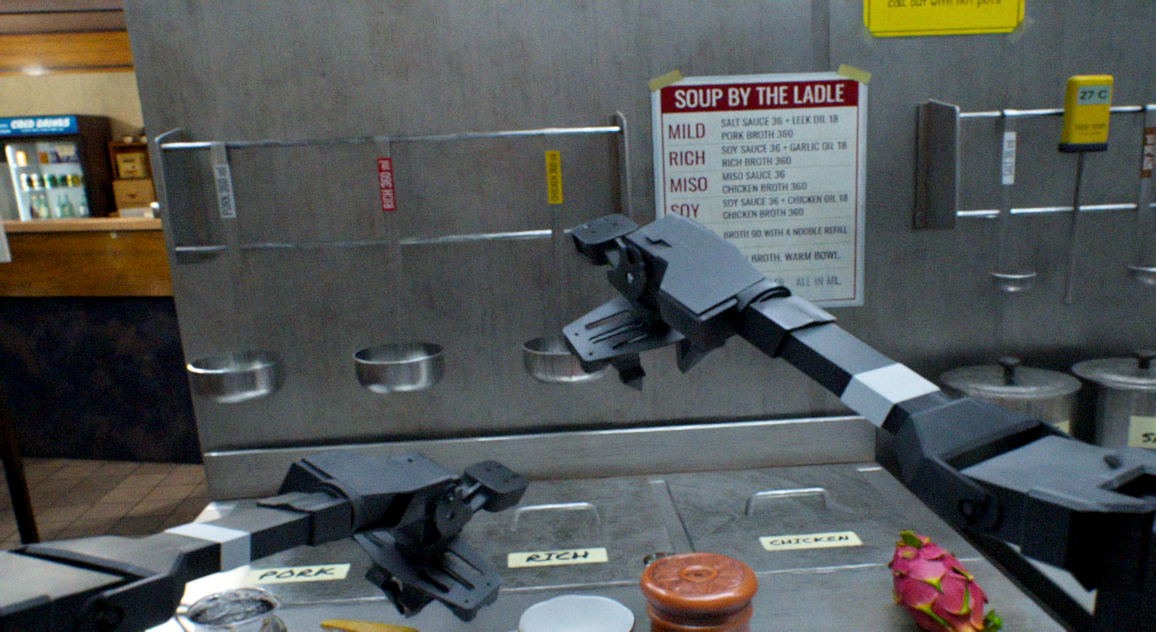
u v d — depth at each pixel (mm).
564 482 1331
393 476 671
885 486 1284
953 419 514
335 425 1349
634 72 1252
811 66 1264
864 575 1029
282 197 1262
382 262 1293
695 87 1257
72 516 3194
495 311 1322
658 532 1149
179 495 3353
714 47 1250
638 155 1280
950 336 1378
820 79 1265
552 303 1324
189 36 1203
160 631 968
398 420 1353
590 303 1328
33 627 396
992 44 1274
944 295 1361
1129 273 1247
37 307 3650
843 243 1325
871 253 1337
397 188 1269
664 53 1248
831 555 1067
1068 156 1321
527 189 1281
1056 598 995
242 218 1265
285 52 1215
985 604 956
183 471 3608
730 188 1295
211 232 1267
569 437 1342
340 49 1219
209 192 1254
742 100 1265
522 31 1229
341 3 1205
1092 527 440
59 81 7387
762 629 925
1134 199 1344
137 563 466
